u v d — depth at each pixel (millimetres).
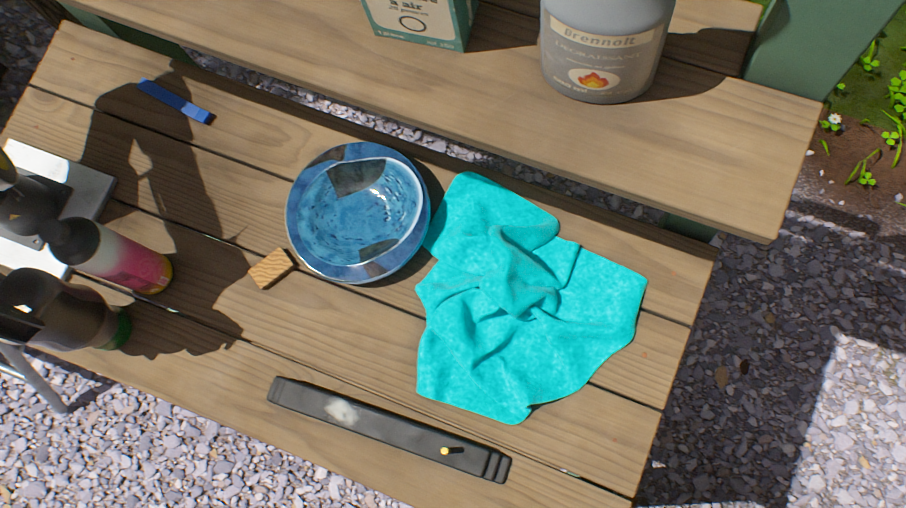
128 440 1807
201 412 954
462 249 947
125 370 975
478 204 972
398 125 1909
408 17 577
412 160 1001
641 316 927
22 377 1695
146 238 1012
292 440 935
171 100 1048
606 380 914
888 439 1634
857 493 1618
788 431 1664
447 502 901
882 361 1677
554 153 583
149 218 1018
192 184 1023
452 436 917
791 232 1766
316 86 619
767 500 1645
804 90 569
